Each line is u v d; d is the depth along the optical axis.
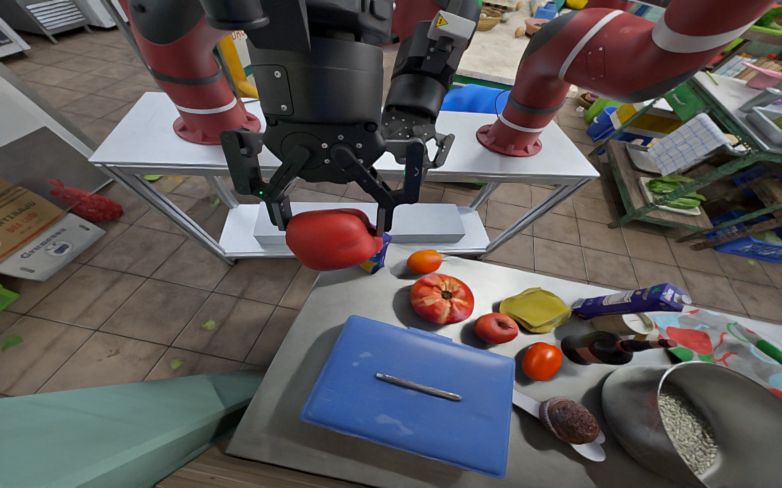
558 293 0.538
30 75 2.033
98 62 2.254
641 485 0.369
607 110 2.387
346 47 0.130
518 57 1.278
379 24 0.132
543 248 1.598
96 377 0.977
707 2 0.322
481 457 0.305
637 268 1.590
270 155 0.679
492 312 0.497
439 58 0.289
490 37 1.411
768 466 0.351
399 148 0.188
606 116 2.294
